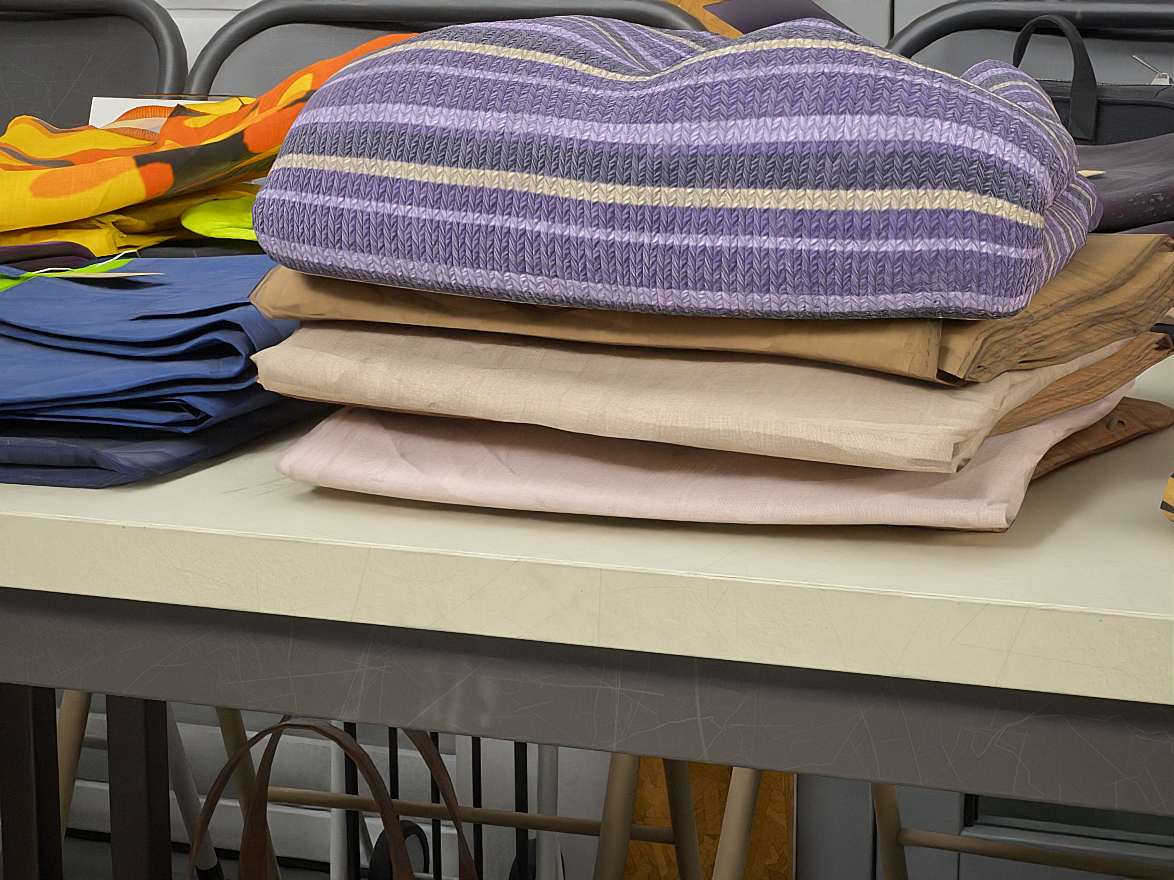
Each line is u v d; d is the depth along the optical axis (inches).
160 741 69.71
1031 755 30.75
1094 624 29.32
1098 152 56.23
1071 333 34.63
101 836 107.47
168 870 70.58
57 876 71.76
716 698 32.00
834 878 95.33
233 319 37.69
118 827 69.78
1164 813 30.33
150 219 56.18
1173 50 81.72
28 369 38.34
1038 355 33.49
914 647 30.09
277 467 34.60
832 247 31.38
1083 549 32.02
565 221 32.35
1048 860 85.87
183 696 34.63
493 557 31.75
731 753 32.06
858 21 89.42
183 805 97.69
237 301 40.05
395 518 33.66
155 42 92.03
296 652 33.92
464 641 33.05
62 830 81.24
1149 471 36.39
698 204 31.76
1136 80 81.84
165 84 91.09
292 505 34.39
